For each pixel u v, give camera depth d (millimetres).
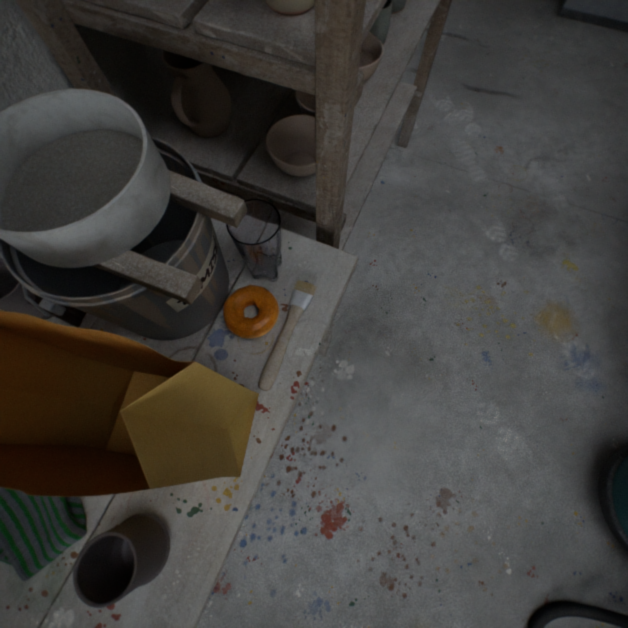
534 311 1331
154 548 474
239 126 856
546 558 1054
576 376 1243
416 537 1078
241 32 490
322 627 1003
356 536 1081
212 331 651
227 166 813
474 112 1695
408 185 1548
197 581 515
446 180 1554
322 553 1067
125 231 380
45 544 520
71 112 426
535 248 1427
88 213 406
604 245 1427
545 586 1029
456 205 1507
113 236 374
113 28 562
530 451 1159
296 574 1049
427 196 1526
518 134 1642
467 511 1100
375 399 1225
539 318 1321
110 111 421
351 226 1127
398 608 1016
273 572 1052
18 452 368
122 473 363
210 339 643
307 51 475
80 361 481
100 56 706
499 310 1335
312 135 794
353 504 1112
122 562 512
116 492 271
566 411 1202
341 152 537
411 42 955
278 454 1167
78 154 438
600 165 1571
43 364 407
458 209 1499
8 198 416
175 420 374
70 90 404
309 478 1140
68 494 267
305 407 1220
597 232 1449
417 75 1316
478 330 1308
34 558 515
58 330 347
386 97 883
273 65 503
